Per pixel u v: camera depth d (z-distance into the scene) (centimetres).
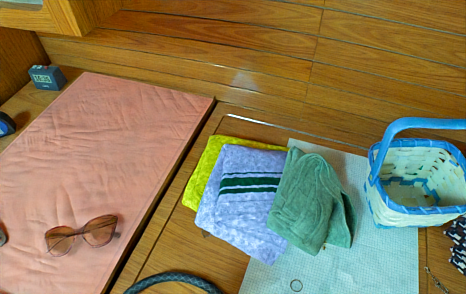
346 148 63.5
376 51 49.7
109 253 47.4
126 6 61.9
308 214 47.8
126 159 60.7
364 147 63.2
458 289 42.9
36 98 76.0
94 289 43.4
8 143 65.0
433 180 52.9
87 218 51.7
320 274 46.2
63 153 62.3
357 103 59.9
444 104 51.8
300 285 45.2
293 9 49.8
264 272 46.9
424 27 43.8
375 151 51.7
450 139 57.2
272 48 57.7
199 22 59.0
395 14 43.7
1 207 53.2
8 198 54.6
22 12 28.5
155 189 55.7
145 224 54.1
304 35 52.9
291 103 66.8
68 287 43.5
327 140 65.2
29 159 61.4
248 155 54.3
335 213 50.0
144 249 49.9
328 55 54.2
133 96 74.2
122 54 74.3
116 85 77.6
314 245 45.8
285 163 53.5
